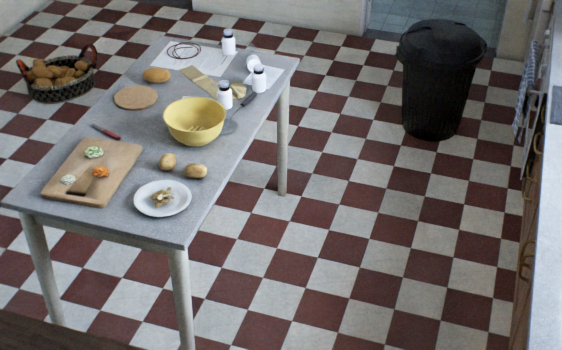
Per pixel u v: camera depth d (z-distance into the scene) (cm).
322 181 396.0
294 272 343.3
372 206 380.4
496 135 430.8
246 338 313.0
